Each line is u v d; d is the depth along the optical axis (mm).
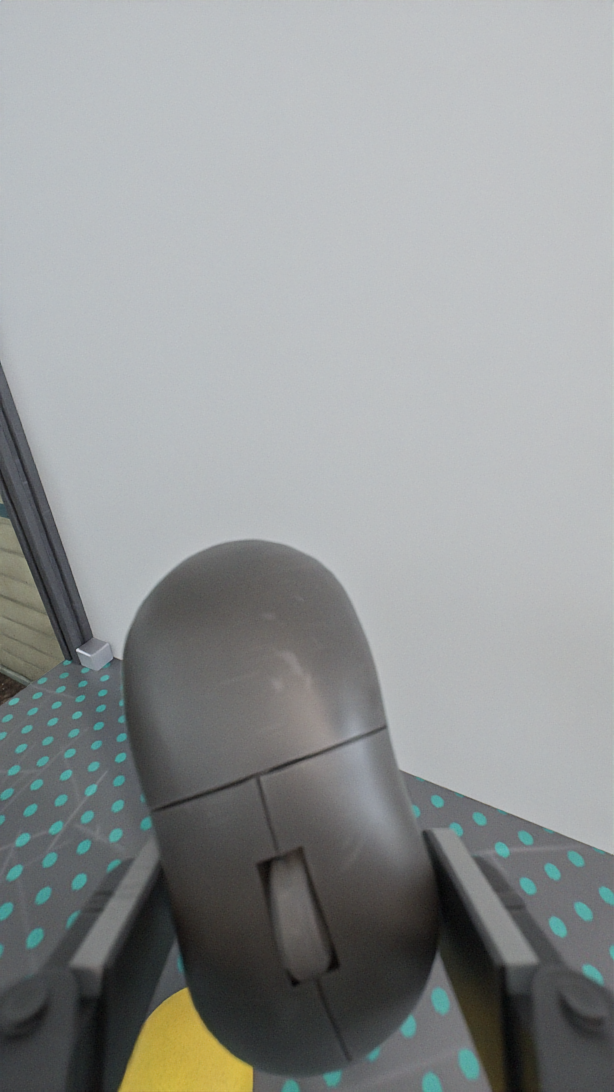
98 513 401
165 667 85
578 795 295
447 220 189
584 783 289
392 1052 223
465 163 178
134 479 357
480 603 264
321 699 81
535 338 193
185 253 250
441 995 242
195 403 294
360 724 81
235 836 72
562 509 219
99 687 470
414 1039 227
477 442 224
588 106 156
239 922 70
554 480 215
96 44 222
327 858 72
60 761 386
